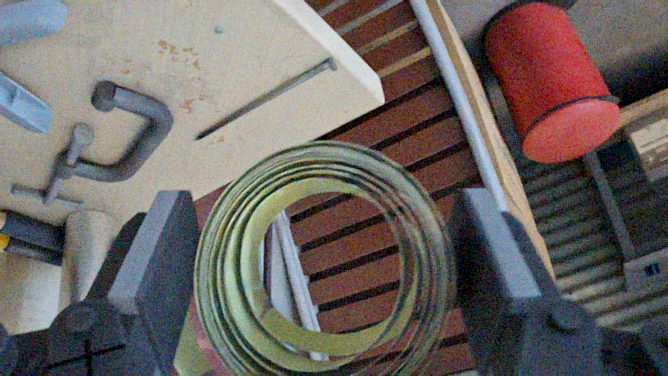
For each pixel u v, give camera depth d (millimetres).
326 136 981
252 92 410
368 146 904
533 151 1292
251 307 111
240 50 364
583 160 1761
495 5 1349
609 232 1791
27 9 268
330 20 954
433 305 94
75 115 399
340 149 105
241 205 110
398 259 862
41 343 72
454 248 110
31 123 345
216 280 112
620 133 1603
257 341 106
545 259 1229
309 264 957
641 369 65
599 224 1915
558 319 69
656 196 1790
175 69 371
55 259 596
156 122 400
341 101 437
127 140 443
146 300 79
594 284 1837
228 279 109
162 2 311
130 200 544
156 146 432
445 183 823
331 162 109
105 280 86
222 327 107
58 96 374
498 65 1376
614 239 1769
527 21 1295
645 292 1717
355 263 937
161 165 489
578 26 1452
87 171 451
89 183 500
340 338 122
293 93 418
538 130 1215
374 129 896
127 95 370
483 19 1398
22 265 704
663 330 67
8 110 328
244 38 353
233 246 111
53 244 561
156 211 98
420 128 879
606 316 1767
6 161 440
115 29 324
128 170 458
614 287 1799
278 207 119
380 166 102
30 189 493
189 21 330
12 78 345
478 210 98
